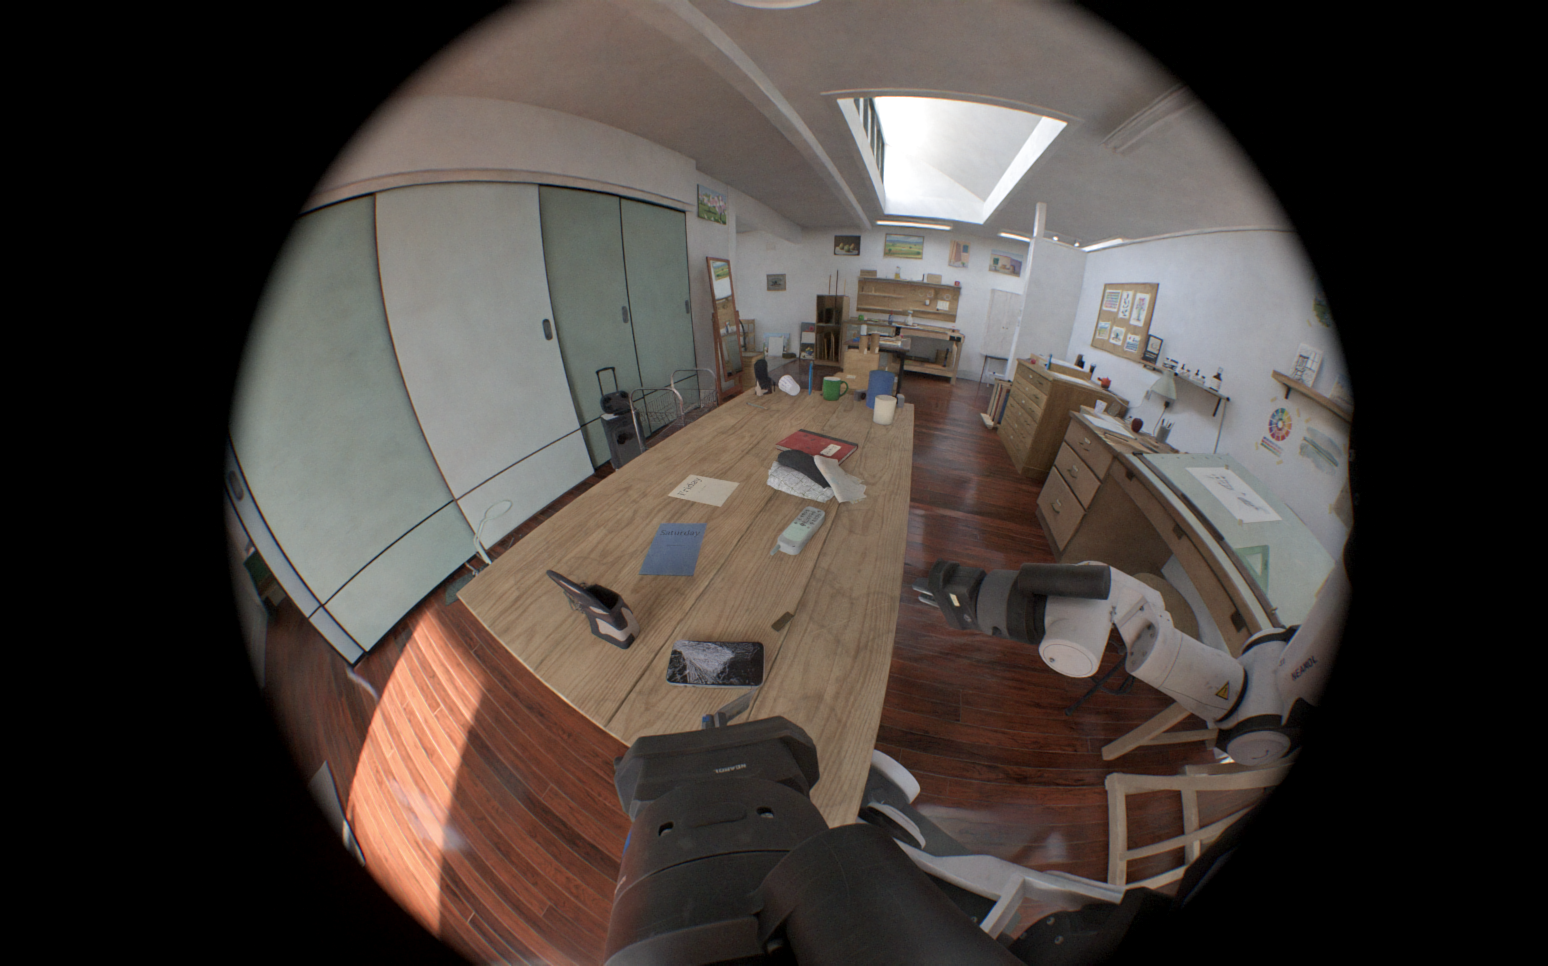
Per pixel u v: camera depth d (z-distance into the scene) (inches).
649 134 58.11
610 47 20.03
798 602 19.68
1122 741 24.01
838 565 22.30
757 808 3.21
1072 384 73.36
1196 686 5.47
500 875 13.28
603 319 79.12
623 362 91.35
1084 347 95.32
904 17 16.79
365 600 30.16
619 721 12.67
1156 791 18.01
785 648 16.86
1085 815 20.34
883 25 19.82
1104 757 25.67
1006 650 44.16
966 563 61.49
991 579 13.80
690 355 124.39
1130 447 44.08
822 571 21.82
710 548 23.54
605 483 31.10
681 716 13.32
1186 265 35.26
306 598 17.15
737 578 21.16
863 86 40.44
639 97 39.27
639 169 64.41
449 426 46.07
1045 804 23.57
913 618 50.93
